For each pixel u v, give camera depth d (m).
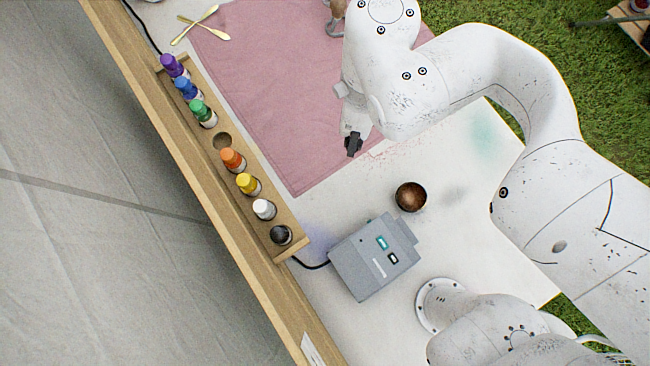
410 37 0.327
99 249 0.567
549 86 0.272
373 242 0.693
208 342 0.715
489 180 0.833
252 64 0.901
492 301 0.514
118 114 1.083
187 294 0.763
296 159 0.846
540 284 0.783
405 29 0.322
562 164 0.226
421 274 0.789
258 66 0.899
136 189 0.850
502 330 0.473
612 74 1.697
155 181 1.016
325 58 0.903
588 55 1.731
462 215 0.816
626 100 1.671
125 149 0.951
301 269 0.793
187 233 1.002
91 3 0.539
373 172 0.839
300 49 0.908
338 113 0.870
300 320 0.558
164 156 1.284
